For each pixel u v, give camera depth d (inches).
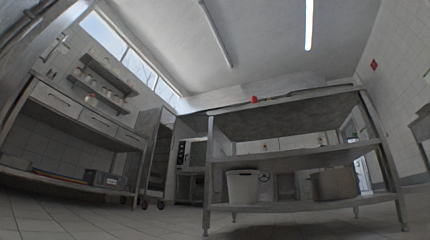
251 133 59.64
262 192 94.38
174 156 131.96
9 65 11.98
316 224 39.46
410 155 64.70
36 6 14.34
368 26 81.78
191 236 31.81
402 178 70.64
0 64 10.96
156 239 26.52
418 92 55.28
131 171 79.23
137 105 101.74
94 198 62.62
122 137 59.42
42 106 33.86
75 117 42.25
